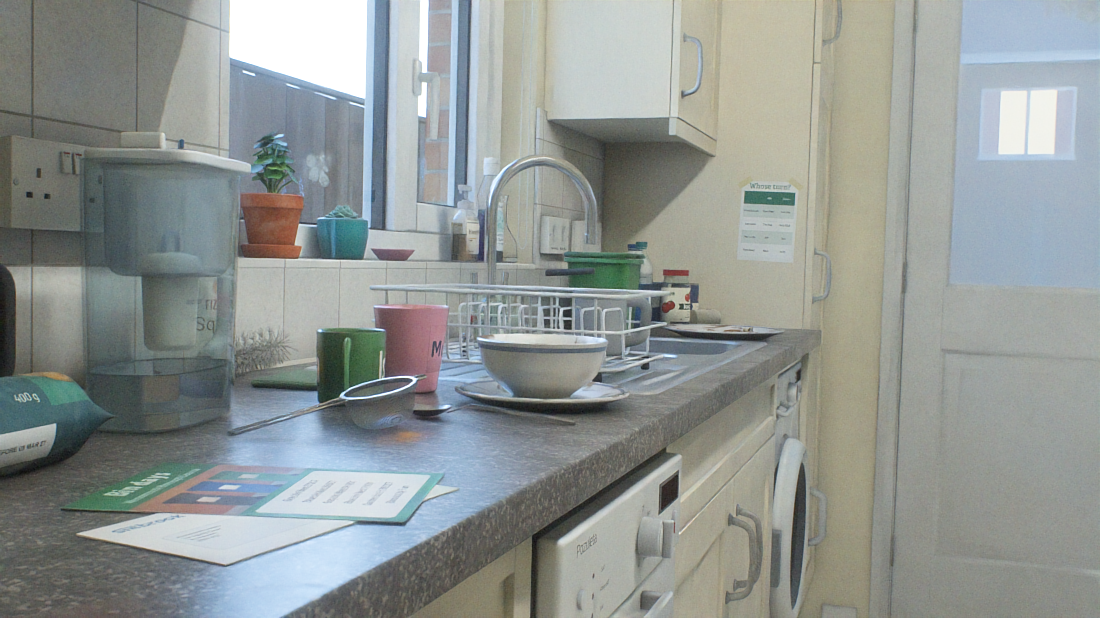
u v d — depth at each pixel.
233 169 1.009
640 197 2.930
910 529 3.117
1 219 1.022
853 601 3.176
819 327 3.105
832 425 3.176
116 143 1.191
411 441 0.924
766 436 2.103
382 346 1.141
